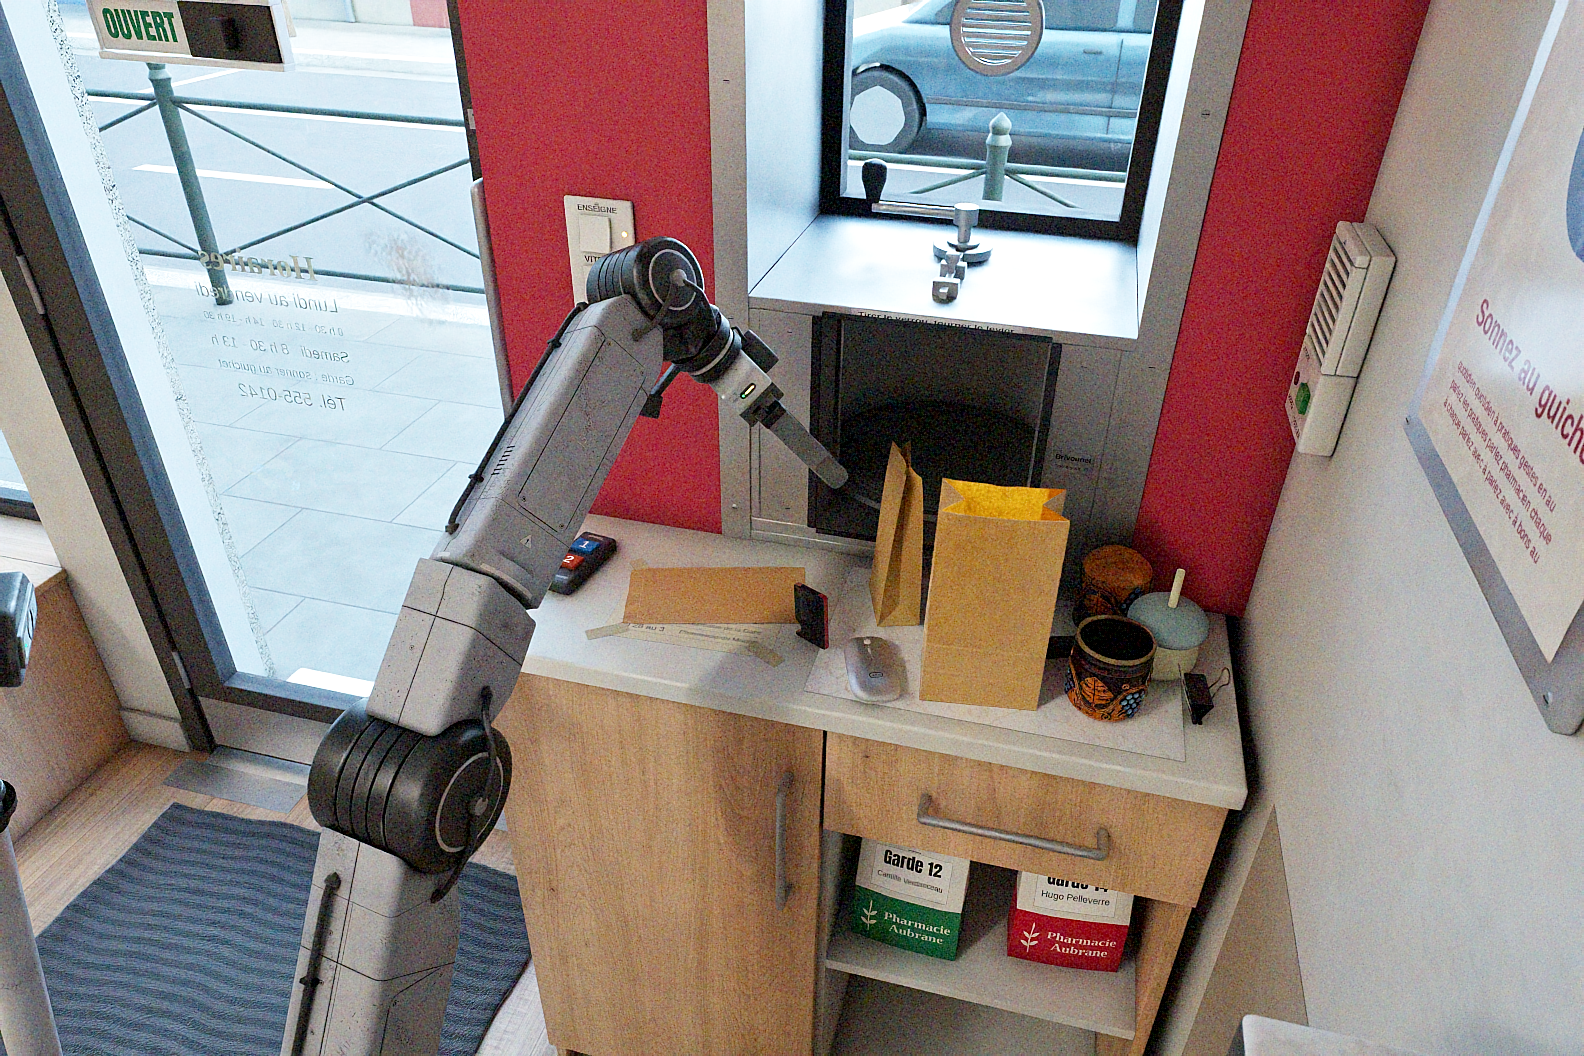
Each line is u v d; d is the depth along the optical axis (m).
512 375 1.412
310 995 0.828
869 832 1.280
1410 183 0.929
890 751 1.202
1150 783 1.106
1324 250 1.083
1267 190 1.067
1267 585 1.227
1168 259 1.123
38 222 1.734
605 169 1.229
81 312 1.812
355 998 0.814
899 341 1.664
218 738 2.367
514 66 1.192
